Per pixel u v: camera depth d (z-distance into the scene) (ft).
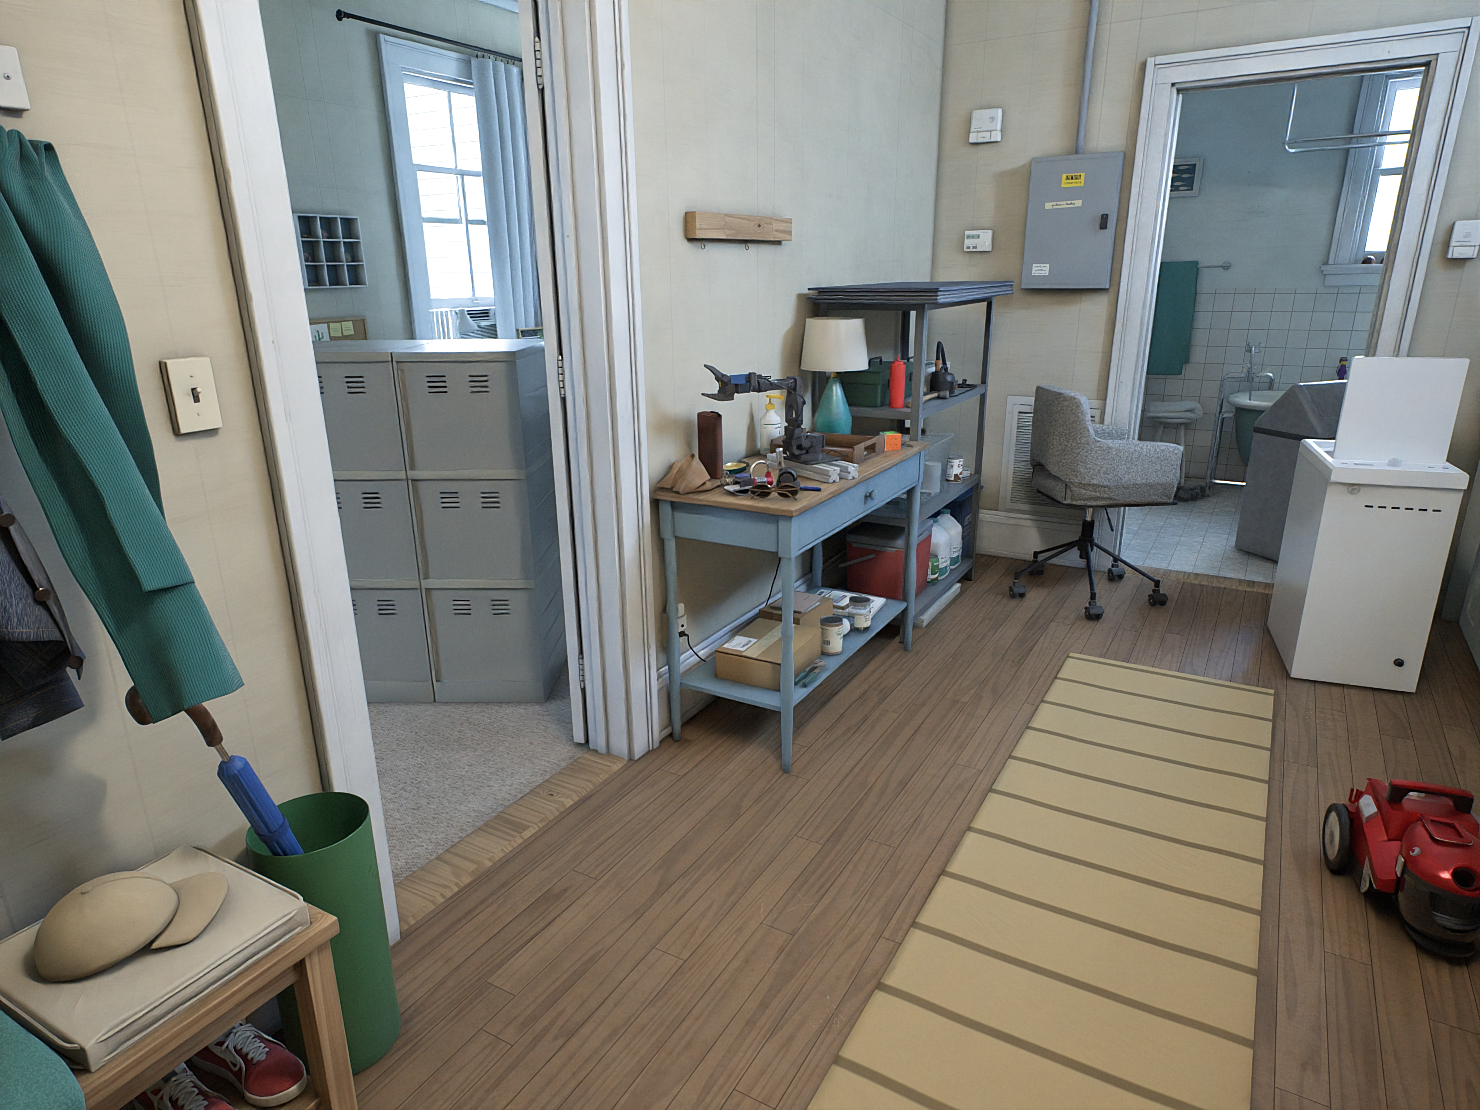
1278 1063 5.603
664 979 6.293
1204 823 7.919
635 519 8.477
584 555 8.595
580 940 6.668
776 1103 5.362
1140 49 12.379
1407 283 11.598
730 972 6.347
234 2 4.771
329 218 17.877
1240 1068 5.534
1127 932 6.659
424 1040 5.836
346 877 5.262
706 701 10.140
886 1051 5.666
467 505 9.662
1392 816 6.800
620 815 8.171
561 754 9.208
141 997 4.021
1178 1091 5.389
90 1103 3.754
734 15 8.789
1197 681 10.555
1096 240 12.987
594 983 6.268
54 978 4.103
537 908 7.006
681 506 8.587
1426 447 9.865
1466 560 12.018
